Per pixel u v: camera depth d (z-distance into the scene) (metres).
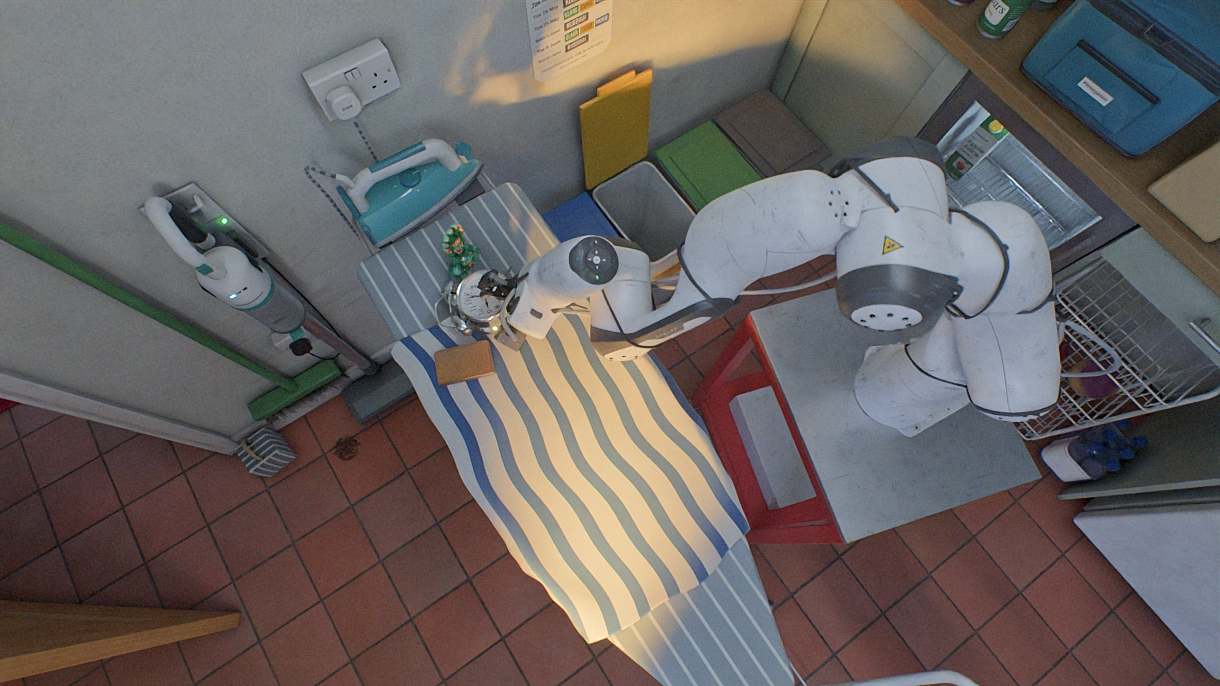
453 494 1.858
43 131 0.819
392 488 1.860
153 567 1.770
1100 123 1.224
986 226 0.588
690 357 2.025
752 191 0.642
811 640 1.740
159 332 1.267
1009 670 1.725
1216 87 1.051
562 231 1.645
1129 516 1.636
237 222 1.142
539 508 1.001
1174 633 1.721
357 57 0.983
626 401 1.065
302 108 1.027
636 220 2.031
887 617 1.766
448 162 1.135
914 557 1.824
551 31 1.217
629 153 1.688
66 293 1.053
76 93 0.805
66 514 1.815
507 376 1.076
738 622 0.949
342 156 1.166
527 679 1.694
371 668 1.693
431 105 1.193
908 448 1.096
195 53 0.852
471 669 1.697
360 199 1.079
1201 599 1.575
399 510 1.839
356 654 1.704
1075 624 1.770
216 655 1.696
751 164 1.760
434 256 1.155
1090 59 1.172
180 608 1.734
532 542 0.981
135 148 0.913
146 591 1.748
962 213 0.609
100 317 1.142
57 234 0.953
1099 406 1.997
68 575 1.758
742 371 2.012
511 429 1.044
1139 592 1.749
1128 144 1.212
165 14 0.790
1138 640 1.761
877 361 1.089
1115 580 1.813
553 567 0.968
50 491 1.836
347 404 1.887
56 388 1.209
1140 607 1.789
